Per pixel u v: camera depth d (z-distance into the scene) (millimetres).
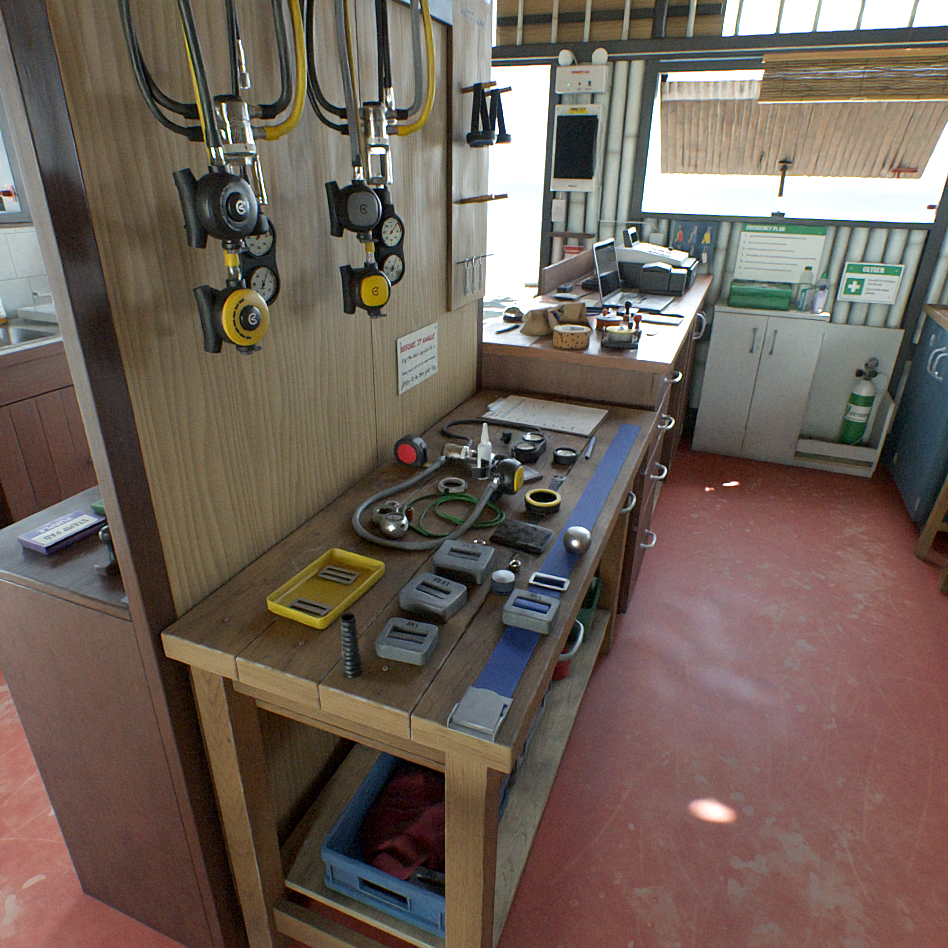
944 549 2776
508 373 2034
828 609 2374
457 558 1069
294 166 1039
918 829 1575
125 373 813
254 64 924
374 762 1506
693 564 2631
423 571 1086
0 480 2184
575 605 1023
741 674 2055
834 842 1540
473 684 849
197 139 753
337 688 838
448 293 1665
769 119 3398
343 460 1333
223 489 1014
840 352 3450
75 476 2440
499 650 907
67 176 702
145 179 792
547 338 2072
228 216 733
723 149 3653
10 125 665
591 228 3708
